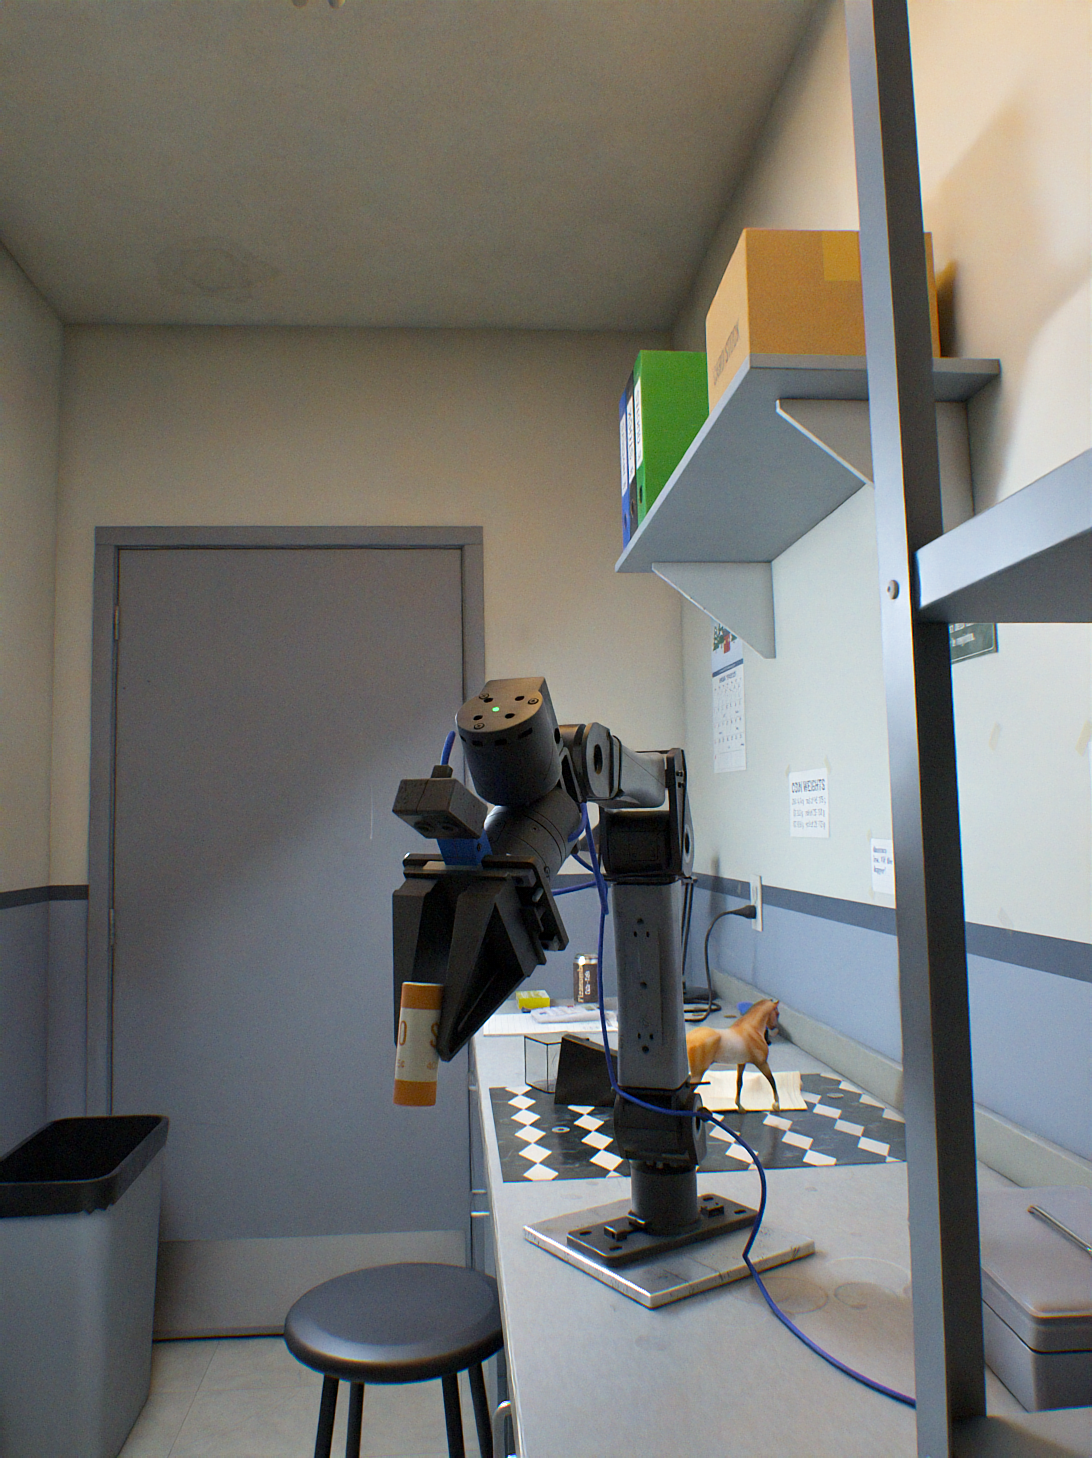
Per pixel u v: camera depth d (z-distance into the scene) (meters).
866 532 1.654
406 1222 2.771
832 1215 1.113
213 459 2.916
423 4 1.803
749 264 1.318
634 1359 0.820
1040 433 1.161
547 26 1.861
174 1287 2.708
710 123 2.135
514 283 2.765
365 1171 2.775
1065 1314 0.708
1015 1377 0.739
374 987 2.821
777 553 2.068
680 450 1.924
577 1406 0.754
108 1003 2.758
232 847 2.825
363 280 2.732
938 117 1.383
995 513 0.441
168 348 2.935
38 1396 2.039
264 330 2.962
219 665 2.867
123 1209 2.188
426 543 2.932
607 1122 1.481
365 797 2.866
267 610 2.891
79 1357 2.050
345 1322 1.454
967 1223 0.525
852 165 1.681
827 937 1.848
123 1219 2.190
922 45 1.423
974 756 1.321
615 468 3.007
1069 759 1.116
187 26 1.837
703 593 2.120
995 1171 1.235
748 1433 0.714
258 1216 2.742
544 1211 1.145
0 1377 2.036
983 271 1.277
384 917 2.841
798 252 1.322
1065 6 1.090
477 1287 1.561
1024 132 1.177
